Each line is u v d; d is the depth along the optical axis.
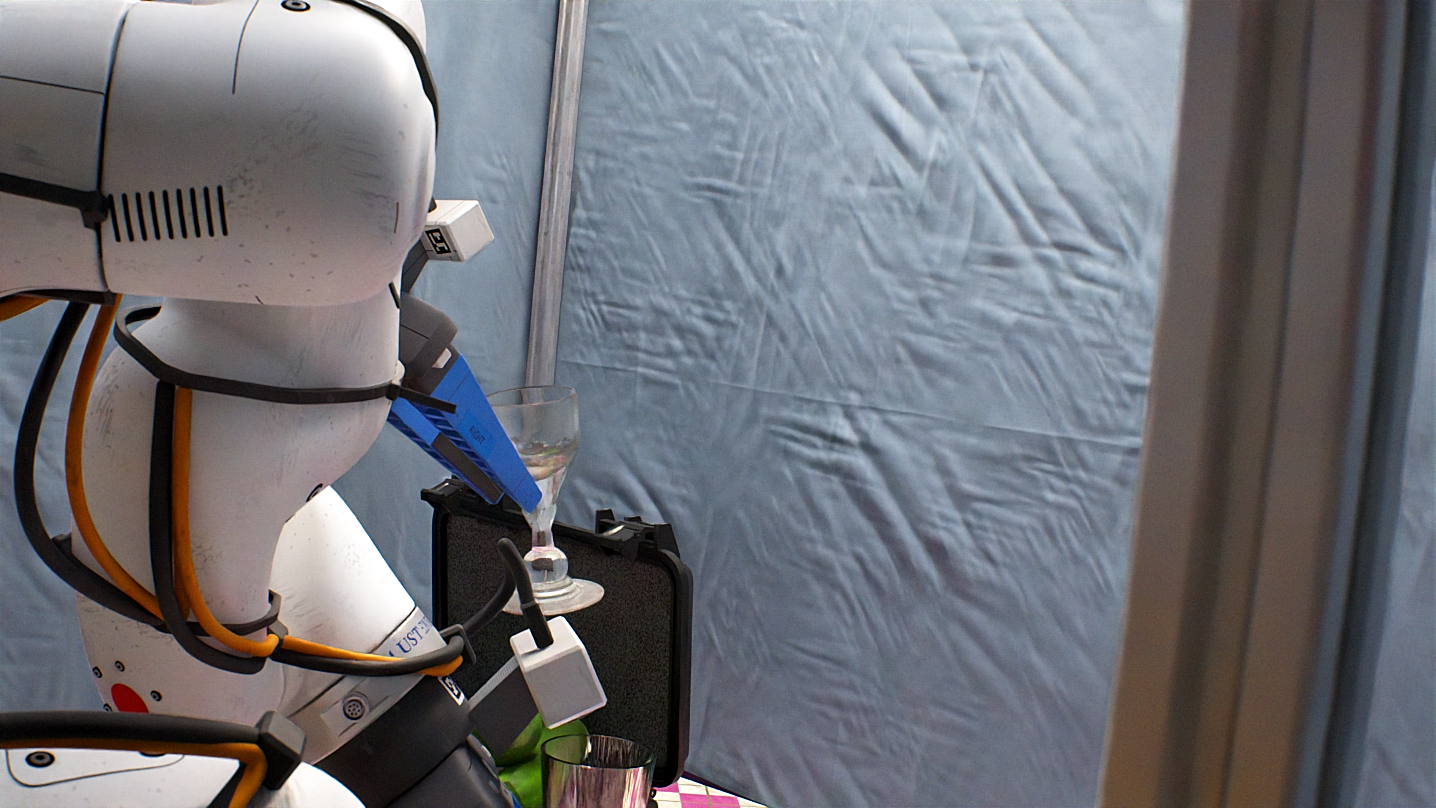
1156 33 1.262
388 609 0.651
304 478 0.570
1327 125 0.147
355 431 0.591
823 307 1.455
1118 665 0.161
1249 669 0.152
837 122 1.447
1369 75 0.145
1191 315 0.156
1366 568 0.158
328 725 0.634
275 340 0.557
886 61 1.419
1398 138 0.155
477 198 1.591
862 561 1.437
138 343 0.538
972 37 1.364
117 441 0.541
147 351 0.534
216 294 0.458
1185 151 0.156
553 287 1.647
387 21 0.477
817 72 1.461
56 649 1.308
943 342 1.384
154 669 0.582
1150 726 0.158
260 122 0.431
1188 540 0.156
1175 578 0.157
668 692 1.280
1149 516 0.159
